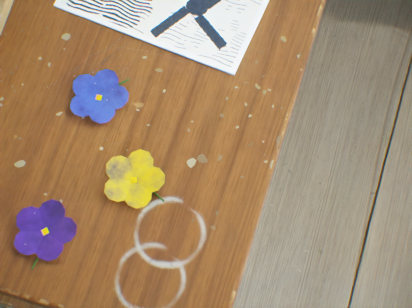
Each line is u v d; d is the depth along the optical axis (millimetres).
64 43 583
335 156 1395
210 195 538
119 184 539
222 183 541
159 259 523
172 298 514
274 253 1337
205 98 564
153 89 567
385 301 1304
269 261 1332
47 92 569
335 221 1354
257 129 554
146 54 578
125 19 586
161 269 521
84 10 590
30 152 553
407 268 1322
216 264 521
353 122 1418
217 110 560
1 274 523
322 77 1451
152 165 542
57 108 564
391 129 1411
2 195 542
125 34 584
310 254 1334
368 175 1381
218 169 545
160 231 530
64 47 581
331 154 1397
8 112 564
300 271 1325
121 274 520
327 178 1381
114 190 536
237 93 565
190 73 571
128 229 531
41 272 522
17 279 521
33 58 579
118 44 581
